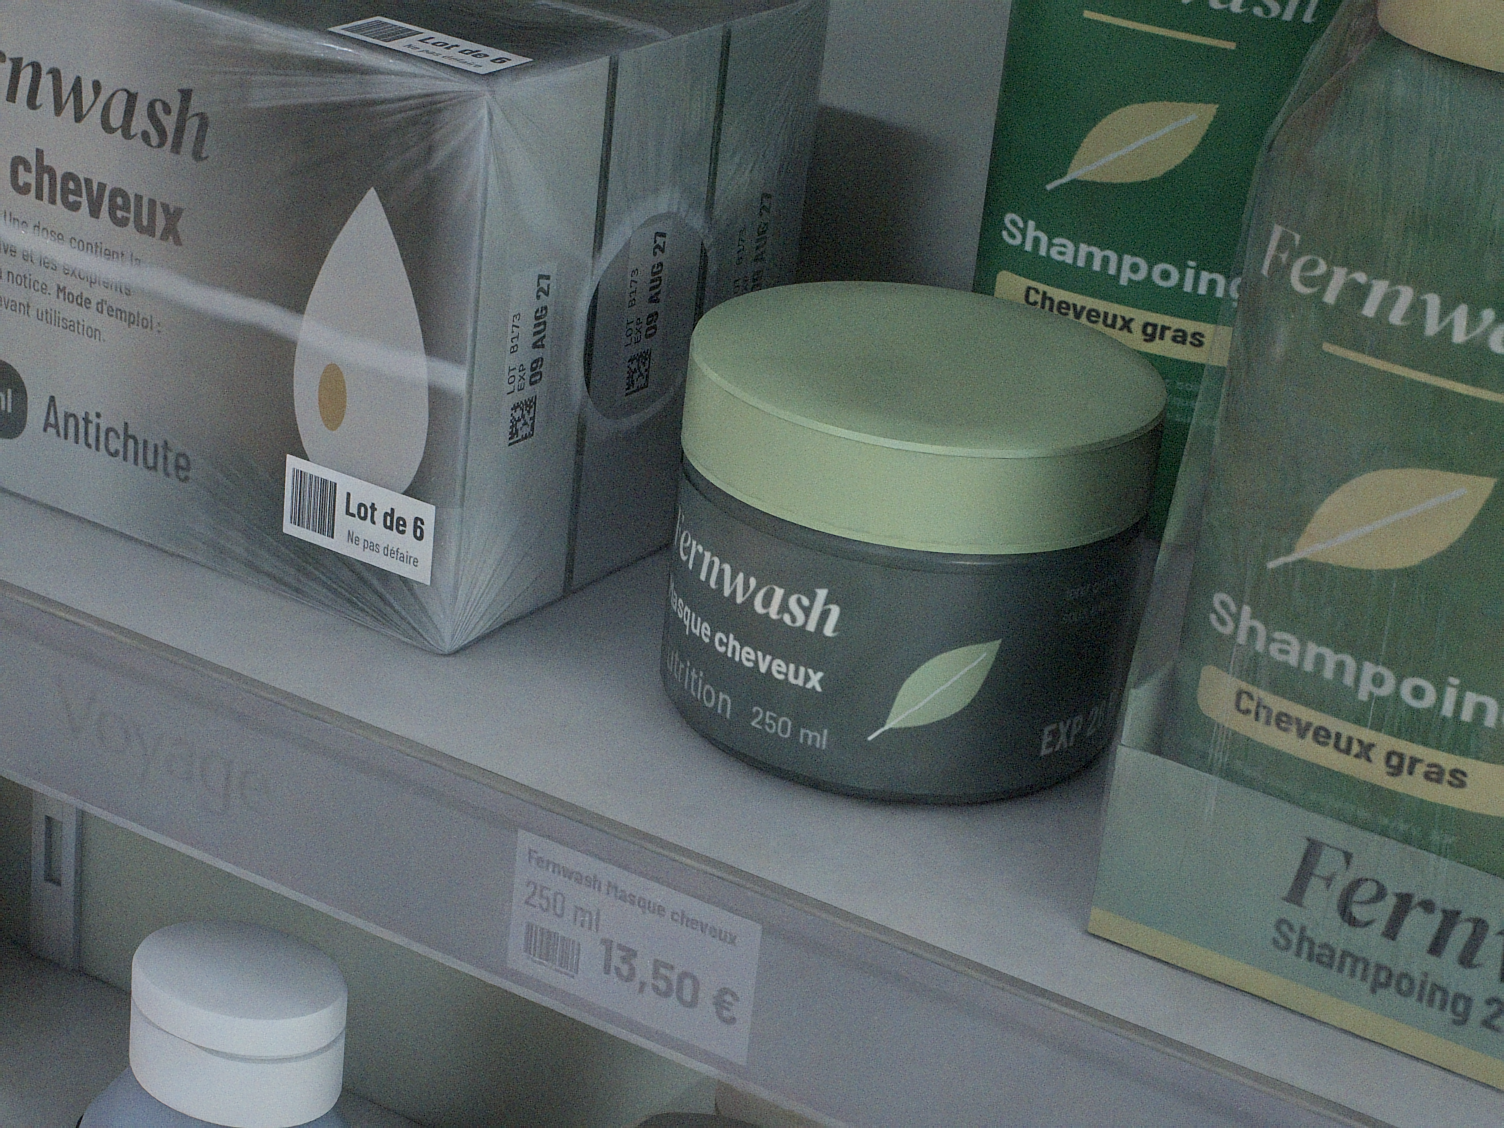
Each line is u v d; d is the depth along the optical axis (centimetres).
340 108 65.0
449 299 65.1
